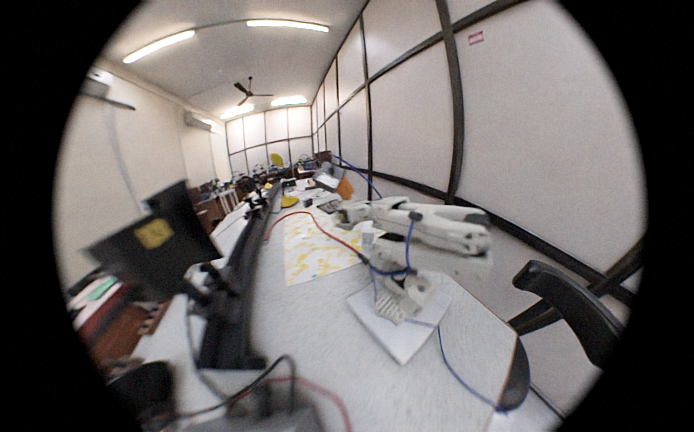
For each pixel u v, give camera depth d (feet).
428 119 1.866
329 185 0.609
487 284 1.226
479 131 1.011
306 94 8.322
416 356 0.279
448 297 0.508
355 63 2.721
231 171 10.325
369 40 1.489
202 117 3.164
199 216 0.262
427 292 0.410
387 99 2.585
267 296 0.627
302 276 0.837
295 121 11.767
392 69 1.776
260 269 0.844
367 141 4.196
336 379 0.220
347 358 0.327
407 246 0.312
